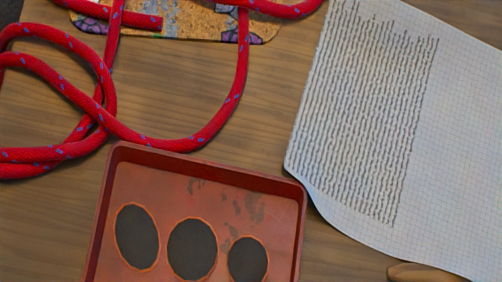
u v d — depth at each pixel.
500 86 0.857
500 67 0.859
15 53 0.835
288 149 0.822
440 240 0.798
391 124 0.841
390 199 0.812
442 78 0.858
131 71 0.850
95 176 0.808
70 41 0.840
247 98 0.845
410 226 0.803
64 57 0.852
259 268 0.776
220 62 0.858
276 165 0.820
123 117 0.831
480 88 0.857
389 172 0.822
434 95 0.854
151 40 0.863
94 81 0.844
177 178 0.808
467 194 0.818
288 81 0.854
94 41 0.860
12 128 0.822
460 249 0.792
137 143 0.808
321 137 0.832
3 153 0.791
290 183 0.787
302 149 0.826
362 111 0.844
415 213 0.808
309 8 0.873
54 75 0.827
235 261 0.778
